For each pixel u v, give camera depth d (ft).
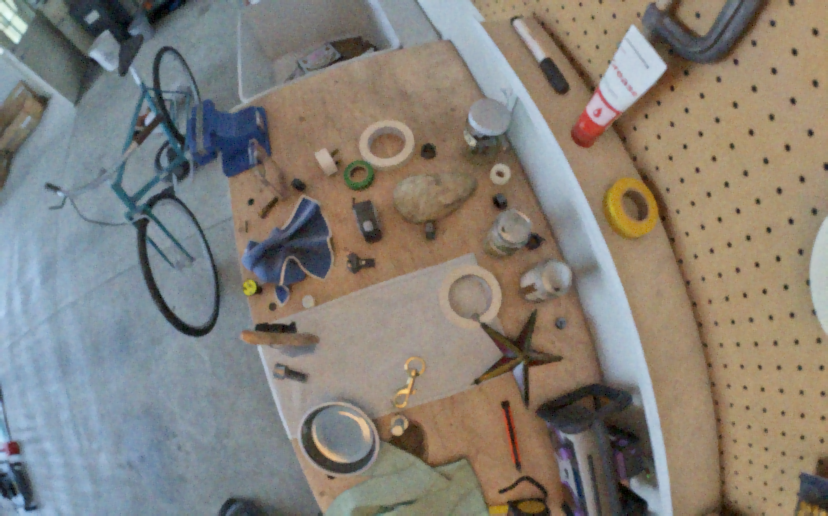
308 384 1.928
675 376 0.888
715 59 0.486
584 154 1.054
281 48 3.756
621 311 0.946
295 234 2.113
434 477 1.729
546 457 1.808
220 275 5.091
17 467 3.729
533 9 1.179
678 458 0.820
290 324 1.921
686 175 0.808
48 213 5.545
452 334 1.986
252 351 4.831
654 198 0.954
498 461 1.815
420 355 1.962
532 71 1.134
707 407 0.854
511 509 1.638
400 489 1.709
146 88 3.341
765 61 0.373
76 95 6.404
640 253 0.979
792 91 0.336
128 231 5.313
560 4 1.000
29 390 4.442
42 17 3.712
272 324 1.921
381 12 2.818
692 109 0.680
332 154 2.083
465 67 2.404
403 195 1.995
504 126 1.799
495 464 1.811
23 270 5.201
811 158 0.349
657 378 0.890
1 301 4.992
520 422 1.866
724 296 0.764
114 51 6.106
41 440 4.141
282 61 3.862
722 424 0.799
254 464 4.427
